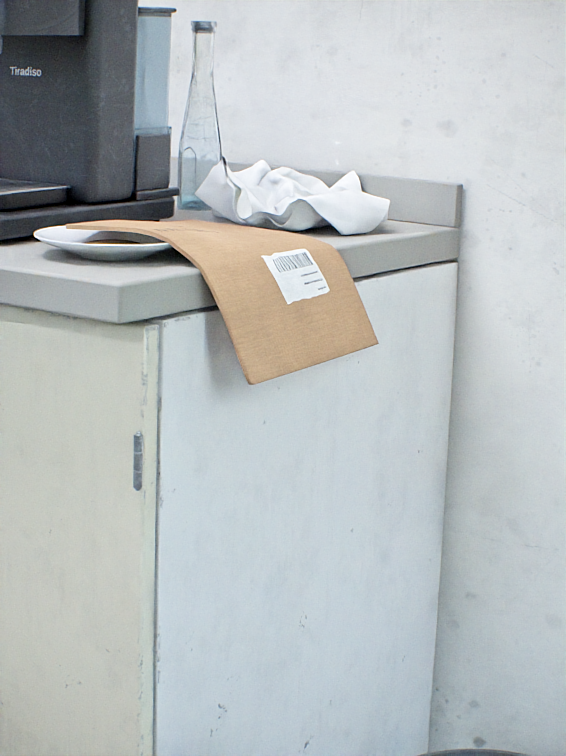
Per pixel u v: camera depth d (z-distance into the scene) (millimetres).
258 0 2012
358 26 1939
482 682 1982
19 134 1753
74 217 1693
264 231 1697
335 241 1734
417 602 1952
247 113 2047
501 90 1849
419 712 2002
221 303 1503
